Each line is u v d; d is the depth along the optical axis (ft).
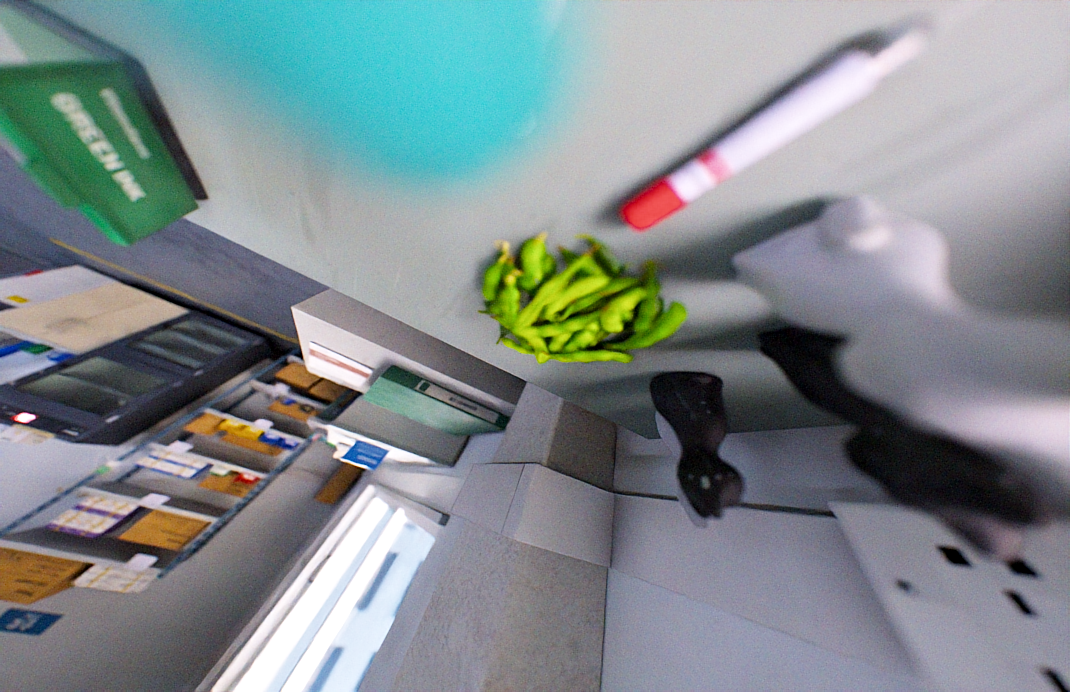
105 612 5.262
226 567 6.267
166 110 0.447
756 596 0.573
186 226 4.592
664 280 0.466
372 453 2.705
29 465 5.779
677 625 0.686
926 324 0.182
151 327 6.865
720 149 0.283
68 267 7.151
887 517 0.458
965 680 0.331
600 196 0.382
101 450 6.356
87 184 0.380
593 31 0.261
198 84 0.399
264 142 0.448
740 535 0.662
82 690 4.758
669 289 0.478
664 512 0.832
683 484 0.480
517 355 0.806
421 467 3.618
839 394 0.356
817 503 0.653
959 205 0.294
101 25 0.368
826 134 0.277
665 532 0.790
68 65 0.324
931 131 0.257
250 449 7.242
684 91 0.278
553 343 0.623
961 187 0.283
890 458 0.273
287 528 7.101
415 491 2.839
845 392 0.353
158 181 0.470
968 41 0.215
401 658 1.343
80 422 5.491
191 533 5.642
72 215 5.286
